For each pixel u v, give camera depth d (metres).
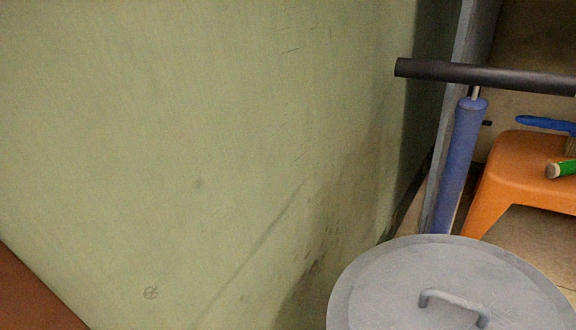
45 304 0.202
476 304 0.405
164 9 0.221
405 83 0.707
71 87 0.189
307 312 0.629
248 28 0.288
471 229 0.938
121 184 0.234
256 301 0.451
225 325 0.404
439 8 0.750
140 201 0.251
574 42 0.857
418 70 0.505
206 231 0.324
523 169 0.838
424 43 0.735
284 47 0.337
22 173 0.182
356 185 0.643
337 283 0.500
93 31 0.189
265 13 0.300
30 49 0.168
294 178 0.436
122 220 0.243
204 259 0.334
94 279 0.239
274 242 0.443
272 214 0.417
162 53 0.229
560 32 0.858
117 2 0.195
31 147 0.182
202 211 0.311
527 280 0.464
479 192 0.885
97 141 0.211
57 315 0.210
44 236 0.201
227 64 0.281
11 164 0.176
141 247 0.265
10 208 0.182
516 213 1.096
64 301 0.224
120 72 0.209
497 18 0.882
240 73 0.297
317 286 0.632
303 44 0.363
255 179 0.365
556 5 0.827
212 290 0.361
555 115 0.984
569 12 0.824
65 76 0.185
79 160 0.205
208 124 0.284
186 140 0.270
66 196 0.205
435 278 0.479
